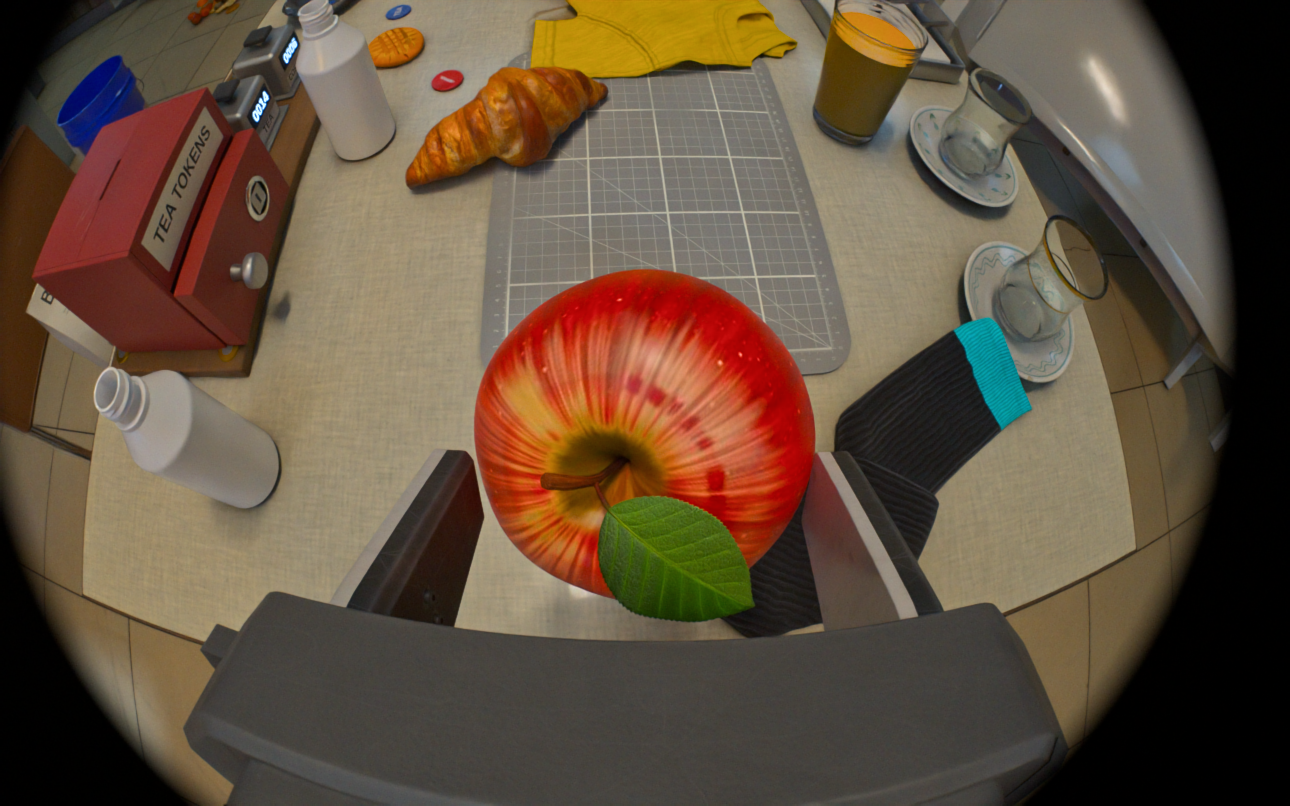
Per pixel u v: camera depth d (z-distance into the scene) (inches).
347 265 13.95
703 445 4.00
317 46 11.89
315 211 14.80
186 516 10.83
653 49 16.71
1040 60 40.13
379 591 2.90
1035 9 38.57
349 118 13.94
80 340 15.53
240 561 10.48
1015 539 10.58
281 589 10.28
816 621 9.81
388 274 13.81
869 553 3.13
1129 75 32.92
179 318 10.72
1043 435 11.72
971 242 14.39
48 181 18.17
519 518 4.56
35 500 35.93
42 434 16.98
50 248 8.55
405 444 11.90
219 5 74.44
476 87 16.91
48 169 18.08
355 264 13.96
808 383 12.52
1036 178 54.98
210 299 10.65
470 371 12.67
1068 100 39.15
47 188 18.13
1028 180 15.74
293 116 16.09
